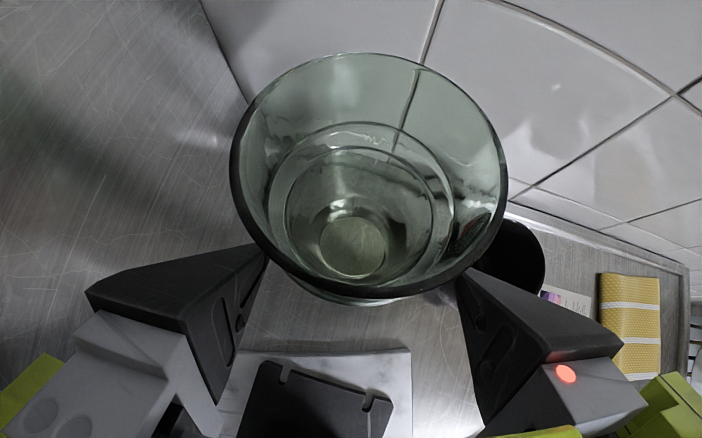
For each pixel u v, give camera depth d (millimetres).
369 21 126
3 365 57
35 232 71
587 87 116
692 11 54
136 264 137
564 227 268
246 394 205
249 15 133
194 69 141
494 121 174
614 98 113
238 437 185
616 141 141
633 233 249
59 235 83
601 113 127
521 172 223
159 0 94
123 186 116
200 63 144
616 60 94
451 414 220
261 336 235
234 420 197
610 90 110
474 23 109
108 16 74
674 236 216
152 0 90
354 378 215
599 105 123
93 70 78
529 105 148
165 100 128
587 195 216
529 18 96
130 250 130
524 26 100
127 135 109
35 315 73
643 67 88
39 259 74
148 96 114
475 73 140
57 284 84
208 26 136
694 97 84
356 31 134
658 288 254
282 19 134
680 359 227
